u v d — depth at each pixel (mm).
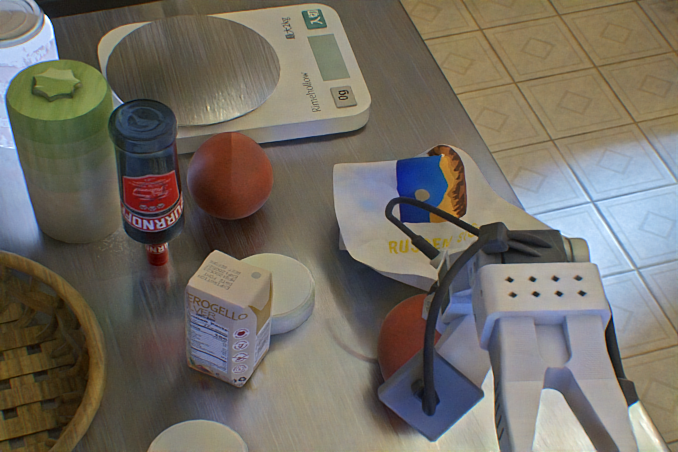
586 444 814
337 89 977
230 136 902
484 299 566
